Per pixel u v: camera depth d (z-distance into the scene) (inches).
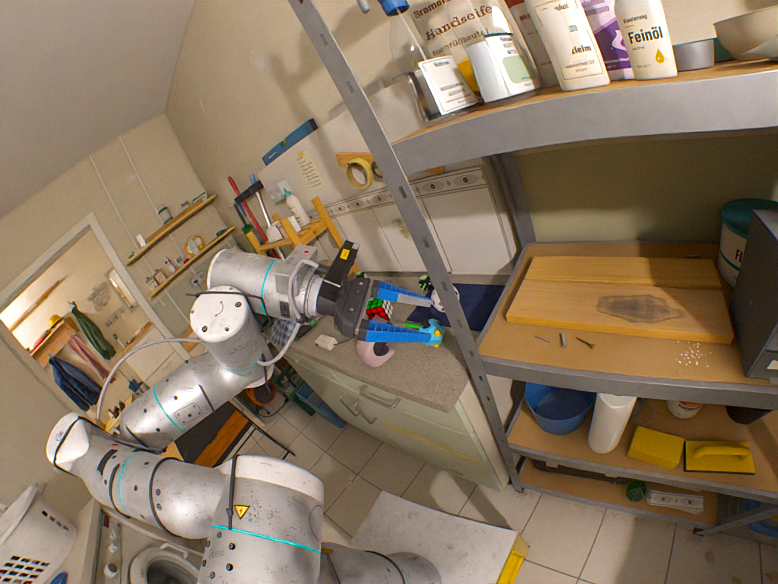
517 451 26.27
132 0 19.39
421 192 30.80
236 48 33.03
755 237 6.91
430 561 14.55
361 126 12.92
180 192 72.22
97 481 7.46
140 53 31.85
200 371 16.55
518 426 28.18
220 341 14.61
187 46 38.22
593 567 19.85
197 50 37.67
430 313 31.21
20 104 17.73
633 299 15.42
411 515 18.77
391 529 18.15
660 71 5.30
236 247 82.72
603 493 25.35
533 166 24.03
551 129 8.24
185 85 48.00
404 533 17.46
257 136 45.41
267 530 7.09
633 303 15.17
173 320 72.43
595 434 19.53
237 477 8.88
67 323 73.61
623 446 19.18
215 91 43.43
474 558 13.58
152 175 64.62
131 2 19.59
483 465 29.55
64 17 13.66
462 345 19.57
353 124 30.05
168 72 45.72
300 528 7.89
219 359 16.33
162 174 67.02
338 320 17.15
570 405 26.59
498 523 33.44
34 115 21.67
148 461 9.18
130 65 32.73
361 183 35.59
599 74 6.91
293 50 29.00
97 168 50.68
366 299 19.14
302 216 42.67
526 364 17.39
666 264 15.51
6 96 14.76
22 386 29.97
